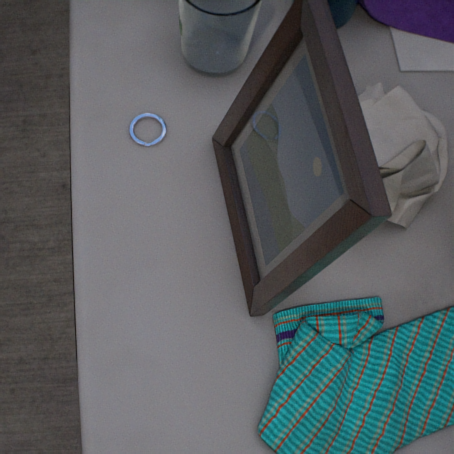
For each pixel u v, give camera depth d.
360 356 0.599
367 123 0.615
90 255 0.618
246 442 0.582
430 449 0.587
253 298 0.595
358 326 0.594
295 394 0.574
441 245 0.636
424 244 0.635
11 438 1.292
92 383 0.589
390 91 0.616
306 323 0.584
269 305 0.580
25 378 1.322
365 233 0.442
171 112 0.658
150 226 0.627
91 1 0.688
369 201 0.417
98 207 0.630
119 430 0.580
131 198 0.634
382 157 0.601
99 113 0.655
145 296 0.611
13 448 1.287
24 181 1.427
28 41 1.515
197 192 0.638
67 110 1.473
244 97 0.569
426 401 0.591
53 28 1.527
